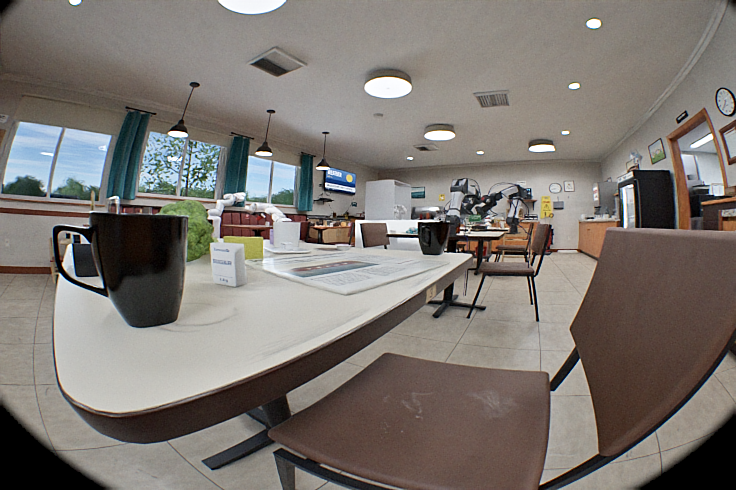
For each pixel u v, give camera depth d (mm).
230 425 461
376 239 2276
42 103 1090
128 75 1648
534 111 2856
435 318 1678
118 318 129
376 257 572
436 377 415
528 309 1695
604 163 4348
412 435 231
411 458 174
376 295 283
